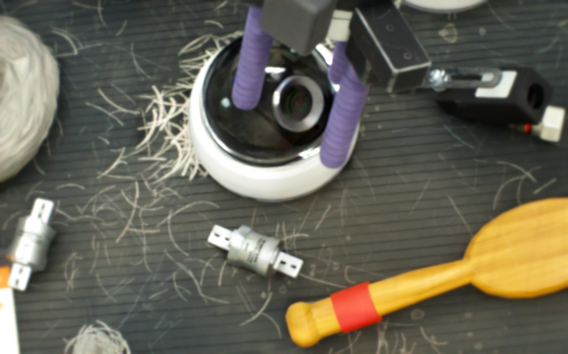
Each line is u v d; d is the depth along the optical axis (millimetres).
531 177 891
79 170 921
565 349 847
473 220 884
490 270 839
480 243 846
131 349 870
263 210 898
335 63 776
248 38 719
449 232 882
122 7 963
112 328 878
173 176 912
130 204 907
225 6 957
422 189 895
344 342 861
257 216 898
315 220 894
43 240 879
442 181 896
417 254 879
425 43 933
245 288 880
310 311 841
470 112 877
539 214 849
